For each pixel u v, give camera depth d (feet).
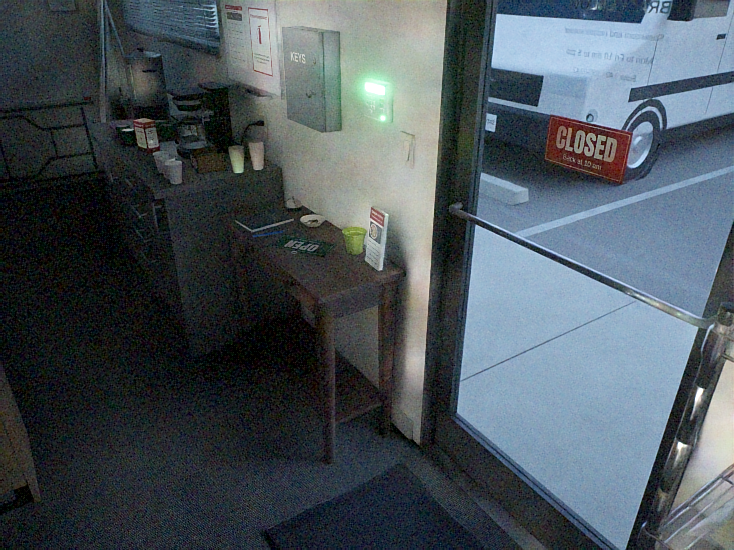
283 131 8.864
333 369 6.856
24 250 13.382
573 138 4.739
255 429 8.132
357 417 8.359
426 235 6.458
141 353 9.756
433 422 7.625
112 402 8.635
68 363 9.498
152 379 9.129
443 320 6.888
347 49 6.812
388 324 7.071
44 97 16.753
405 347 7.483
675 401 4.560
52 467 7.492
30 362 9.519
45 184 17.223
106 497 7.065
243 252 8.529
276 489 7.184
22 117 16.461
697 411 2.572
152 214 9.262
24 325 10.522
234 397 8.747
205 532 6.626
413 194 6.462
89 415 8.379
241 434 8.042
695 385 2.545
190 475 7.380
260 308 10.008
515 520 6.766
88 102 17.272
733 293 3.960
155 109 11.461
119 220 12.325
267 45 8.455
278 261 6.974
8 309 11.023
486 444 6.938
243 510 6.900
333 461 7.572
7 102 16.302
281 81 8.403
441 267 6.550
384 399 7.634
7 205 15.986
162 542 6.507
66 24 16.346
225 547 6.453
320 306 6.356
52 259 12.964
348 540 6.516
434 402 7.473
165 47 12.833
